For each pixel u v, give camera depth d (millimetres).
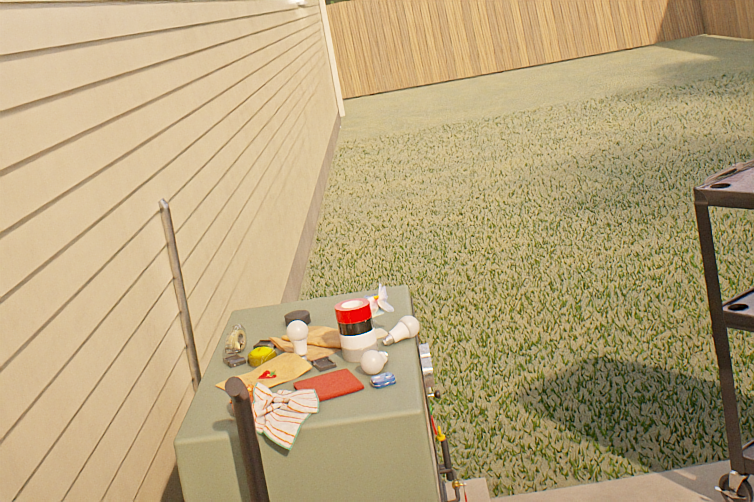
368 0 18035
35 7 2372
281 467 2228
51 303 2097
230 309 4026
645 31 17459
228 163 4584
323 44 13918
